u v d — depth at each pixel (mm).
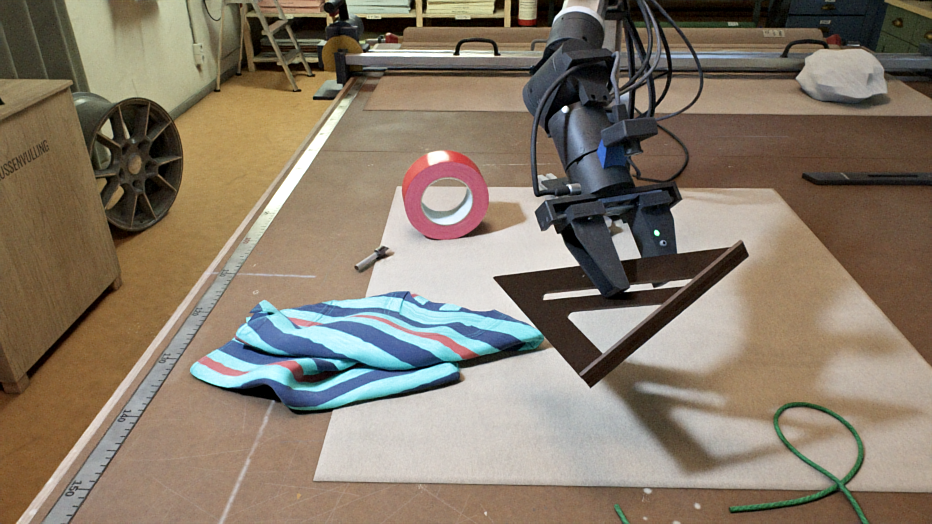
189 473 679
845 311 913
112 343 2381
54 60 3092
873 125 1563
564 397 770
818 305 926
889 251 1056
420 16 5261
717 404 758
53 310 2294
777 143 1467
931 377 795
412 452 699
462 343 815
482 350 812
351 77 1955
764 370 808
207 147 4046
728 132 1529
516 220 1155
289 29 5219
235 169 3748
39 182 2211
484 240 1094
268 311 855
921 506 638
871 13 5277
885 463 682
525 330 833
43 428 2022
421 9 5236
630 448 702
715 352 839
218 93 5014
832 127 1553
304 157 1413
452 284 980
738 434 718
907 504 640
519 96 1775
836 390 777
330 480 668
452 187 1275
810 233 1107
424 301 914
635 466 681
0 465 1897
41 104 2213
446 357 800
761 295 949
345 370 803
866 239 1090
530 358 831
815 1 5259
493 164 1375
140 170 3078
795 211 1180
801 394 771
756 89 1814
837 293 952
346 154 1429
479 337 827
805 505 639
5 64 2758
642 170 1343
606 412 748
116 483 668
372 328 814
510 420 739
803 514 631
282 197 1243
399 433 723
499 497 650
